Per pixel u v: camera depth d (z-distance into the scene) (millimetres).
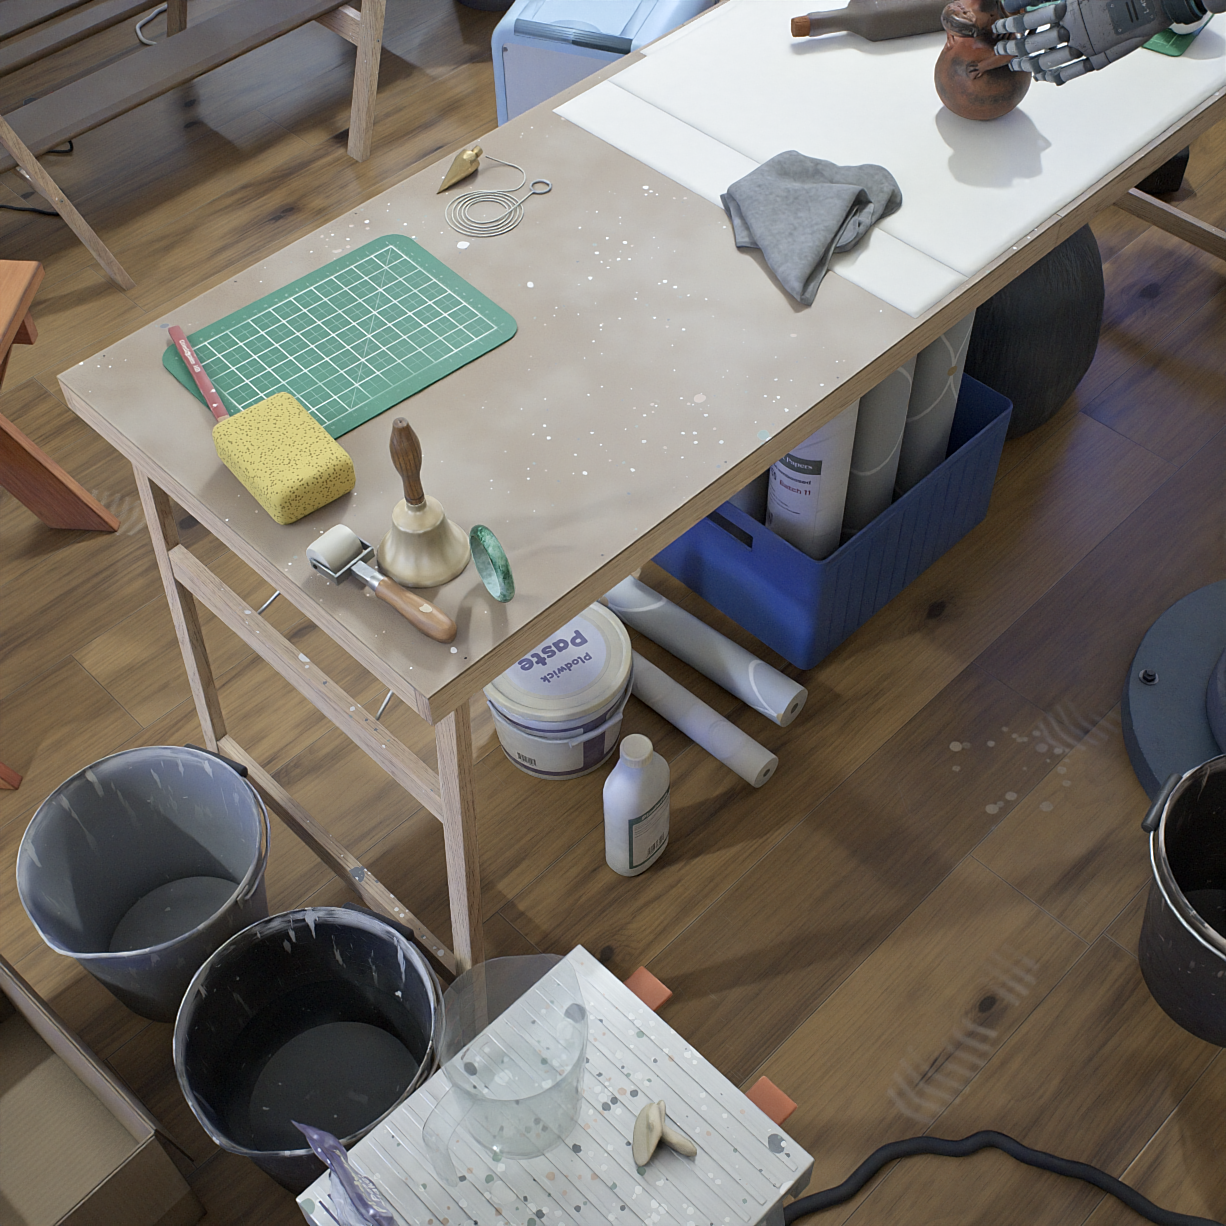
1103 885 1989
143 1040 1878
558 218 1676
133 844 1938
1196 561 2330
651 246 1642
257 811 1786
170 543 1702
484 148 1759
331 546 1336
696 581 2272
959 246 1633
